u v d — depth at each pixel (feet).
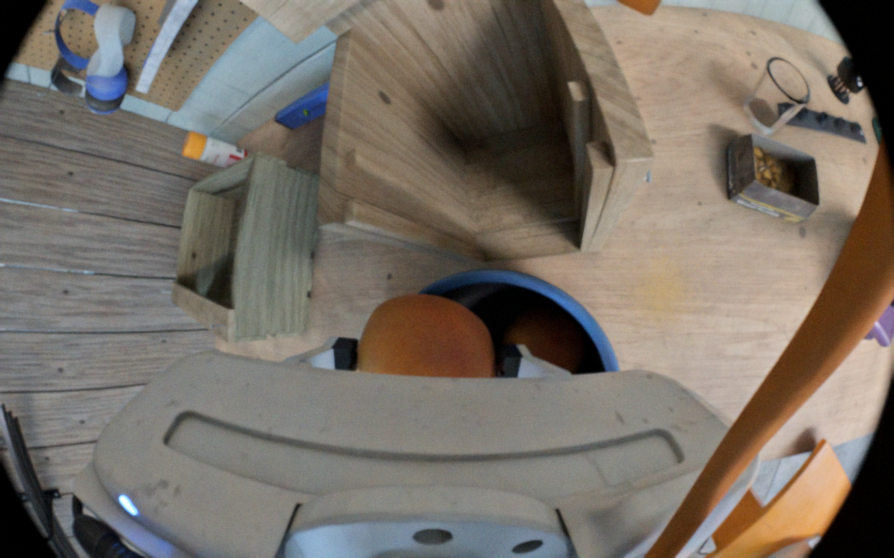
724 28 0.569
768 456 0.460
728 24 0.551
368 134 0.528
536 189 0.923
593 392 0.278
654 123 0.796
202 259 1.850
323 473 0.176
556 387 0.293
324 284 1.478
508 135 0.978
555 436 0.217
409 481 0.179
